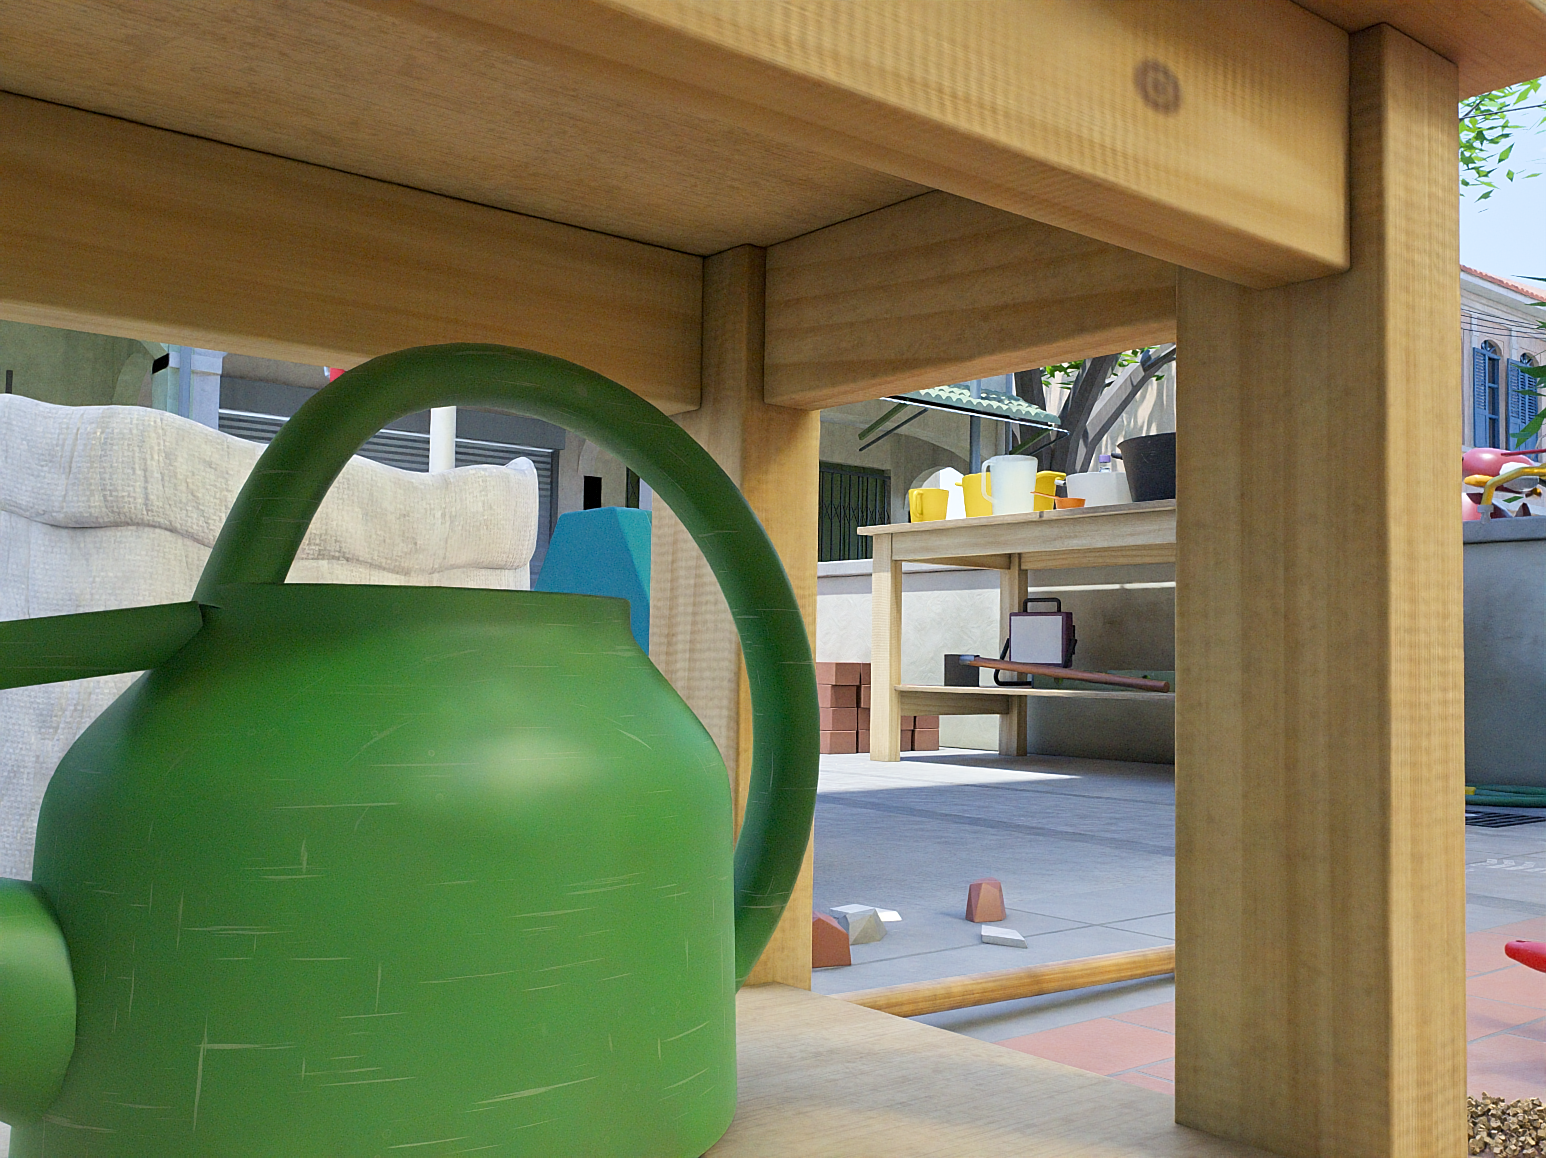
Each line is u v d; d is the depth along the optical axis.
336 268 0.540
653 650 0.668
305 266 0.532
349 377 0.388
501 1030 0.343
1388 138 0.402
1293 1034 0.411
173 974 0.322
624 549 1.863
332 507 0.925
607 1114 0.362
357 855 0.330
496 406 0.423
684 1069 0.386
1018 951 1.301
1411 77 0.411
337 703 0.343
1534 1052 0.983
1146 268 0.474
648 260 0.630
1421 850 0.402
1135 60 0.345
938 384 0.580
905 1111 0.446
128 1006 0.322
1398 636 0.397
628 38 0.261
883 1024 0.553
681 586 0.653
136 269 0.494
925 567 4.523
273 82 0.460
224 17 0.414
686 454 0.451
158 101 0.478
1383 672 0.395
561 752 0.362
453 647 0.363
